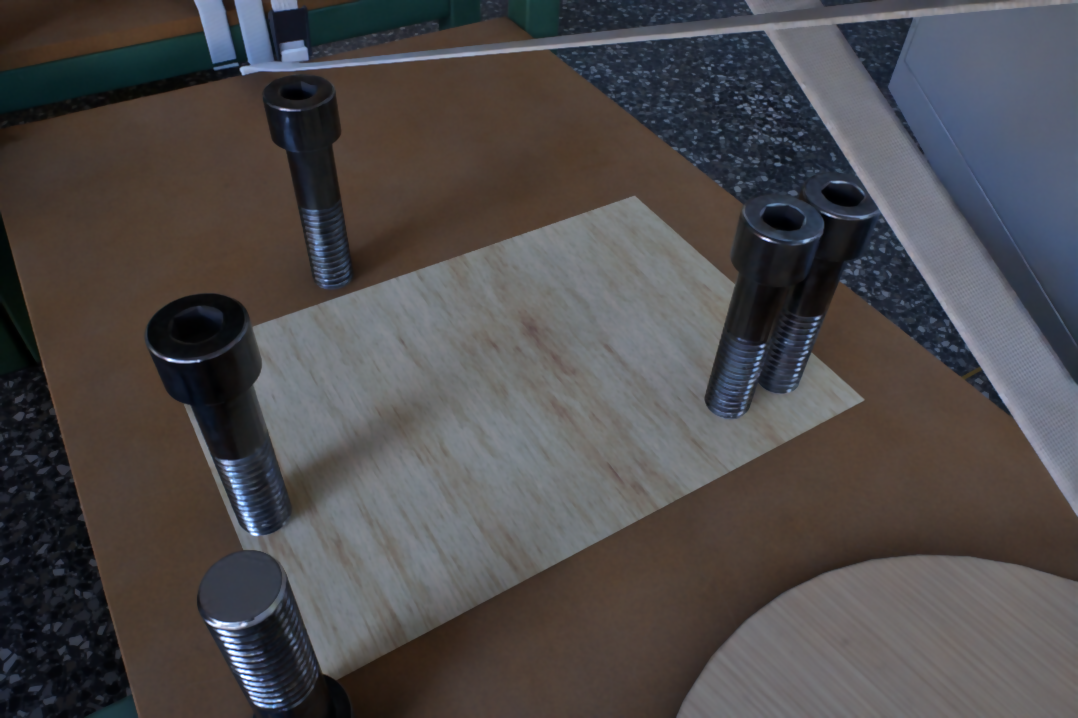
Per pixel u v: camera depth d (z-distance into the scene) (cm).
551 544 42.5
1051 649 37.8
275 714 29.4
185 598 39.8
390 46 79.6
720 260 59.0
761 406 49.6
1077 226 79.2
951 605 39.1
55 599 62.3
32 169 63.4
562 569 41.6
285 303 54.2
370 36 127.7
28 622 61.0
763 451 47.2
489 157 67.0
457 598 40.2
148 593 39.9
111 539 41.8
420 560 41.6
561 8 137.3
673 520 43.8
